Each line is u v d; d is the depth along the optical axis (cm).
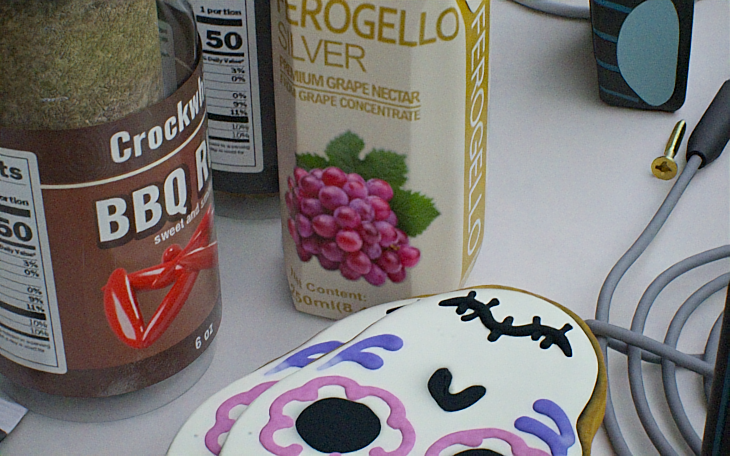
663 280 47.3
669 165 52.0
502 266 49.4
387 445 39.0
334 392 40.3
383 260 45.4
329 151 44.1
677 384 45.6
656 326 47.4
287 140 44.8
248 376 42.1
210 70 48.1
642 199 51.6
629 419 44.7
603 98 54.8
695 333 47.1
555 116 54.9
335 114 43.4
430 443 39.0
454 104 42.9
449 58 42.2
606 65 53.8
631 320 47.6
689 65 56.9
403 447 38.8
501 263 49.5
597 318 45.5
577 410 39.9
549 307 42.5
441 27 41.6
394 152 43.4
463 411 39.8
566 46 57.9
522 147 53.7
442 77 42.4
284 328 47.5
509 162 53.1
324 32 42.2
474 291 42.8
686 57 53.4
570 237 50.3
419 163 43.5
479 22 43.2
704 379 45.2
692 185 52.1
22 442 44.4
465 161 44.4
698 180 52.3
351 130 43.5
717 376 32.3
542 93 55.8
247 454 38.8
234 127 49.0
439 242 45.1
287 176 45.5
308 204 45.2
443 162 43.8
